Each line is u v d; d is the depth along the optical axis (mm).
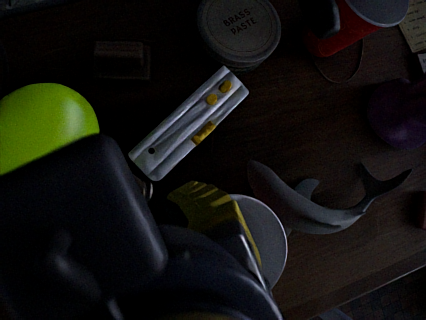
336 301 292
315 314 288
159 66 314
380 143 328
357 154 322
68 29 311
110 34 314
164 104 308
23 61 300
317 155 316
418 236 314
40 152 189
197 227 83
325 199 309
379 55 349
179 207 116
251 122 314
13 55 300
